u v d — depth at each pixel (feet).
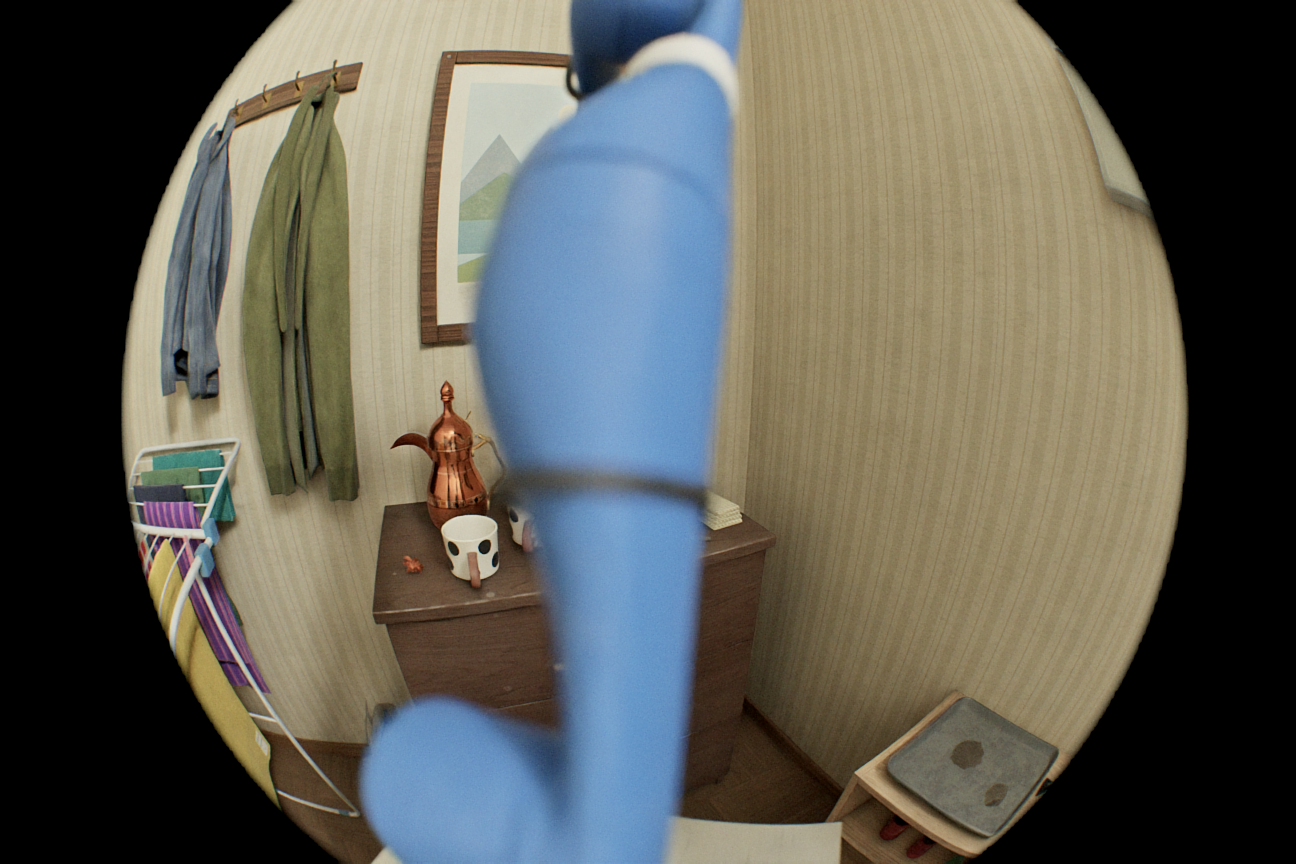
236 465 2.407
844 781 3.067
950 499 2.414
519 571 2.393
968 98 1.822
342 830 1.960
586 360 0.406
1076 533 1.586
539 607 2.287
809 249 3.333
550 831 0.305
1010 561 1.994
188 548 1.405
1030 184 1.641
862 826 1.812
